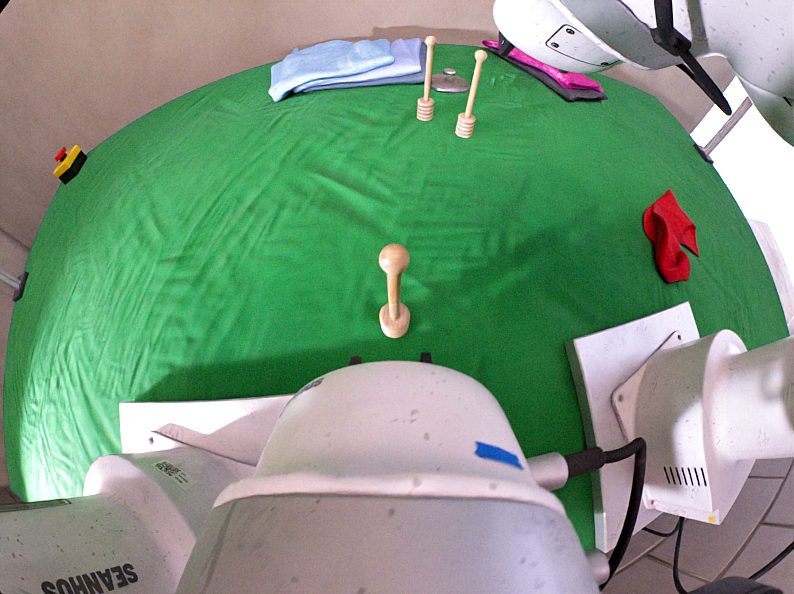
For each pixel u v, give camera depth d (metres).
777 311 0.237
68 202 0.269
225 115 0.314
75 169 0.291
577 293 0.224
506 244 0.238
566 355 0.204
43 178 0.381
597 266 0.235
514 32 0.081
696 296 0.232
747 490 0.231
